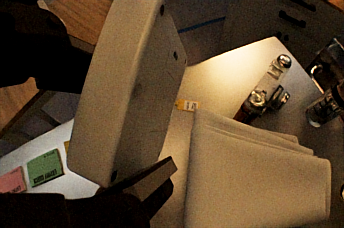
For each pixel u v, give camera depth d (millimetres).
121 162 66
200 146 190
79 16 415
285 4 825
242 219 173
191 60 1474
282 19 916
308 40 924
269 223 180
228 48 1354
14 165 310
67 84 69
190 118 331
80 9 426
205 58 1477
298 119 321
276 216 184
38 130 1316
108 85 59
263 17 975
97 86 60
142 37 57
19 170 299
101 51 60
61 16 423
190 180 182
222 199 178
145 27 57
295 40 986
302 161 216
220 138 194
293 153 220
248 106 259
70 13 424
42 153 318
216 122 207
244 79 355
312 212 200
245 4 963
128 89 58
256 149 199
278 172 203
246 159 195
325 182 225
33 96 336
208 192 177
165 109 102
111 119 58
